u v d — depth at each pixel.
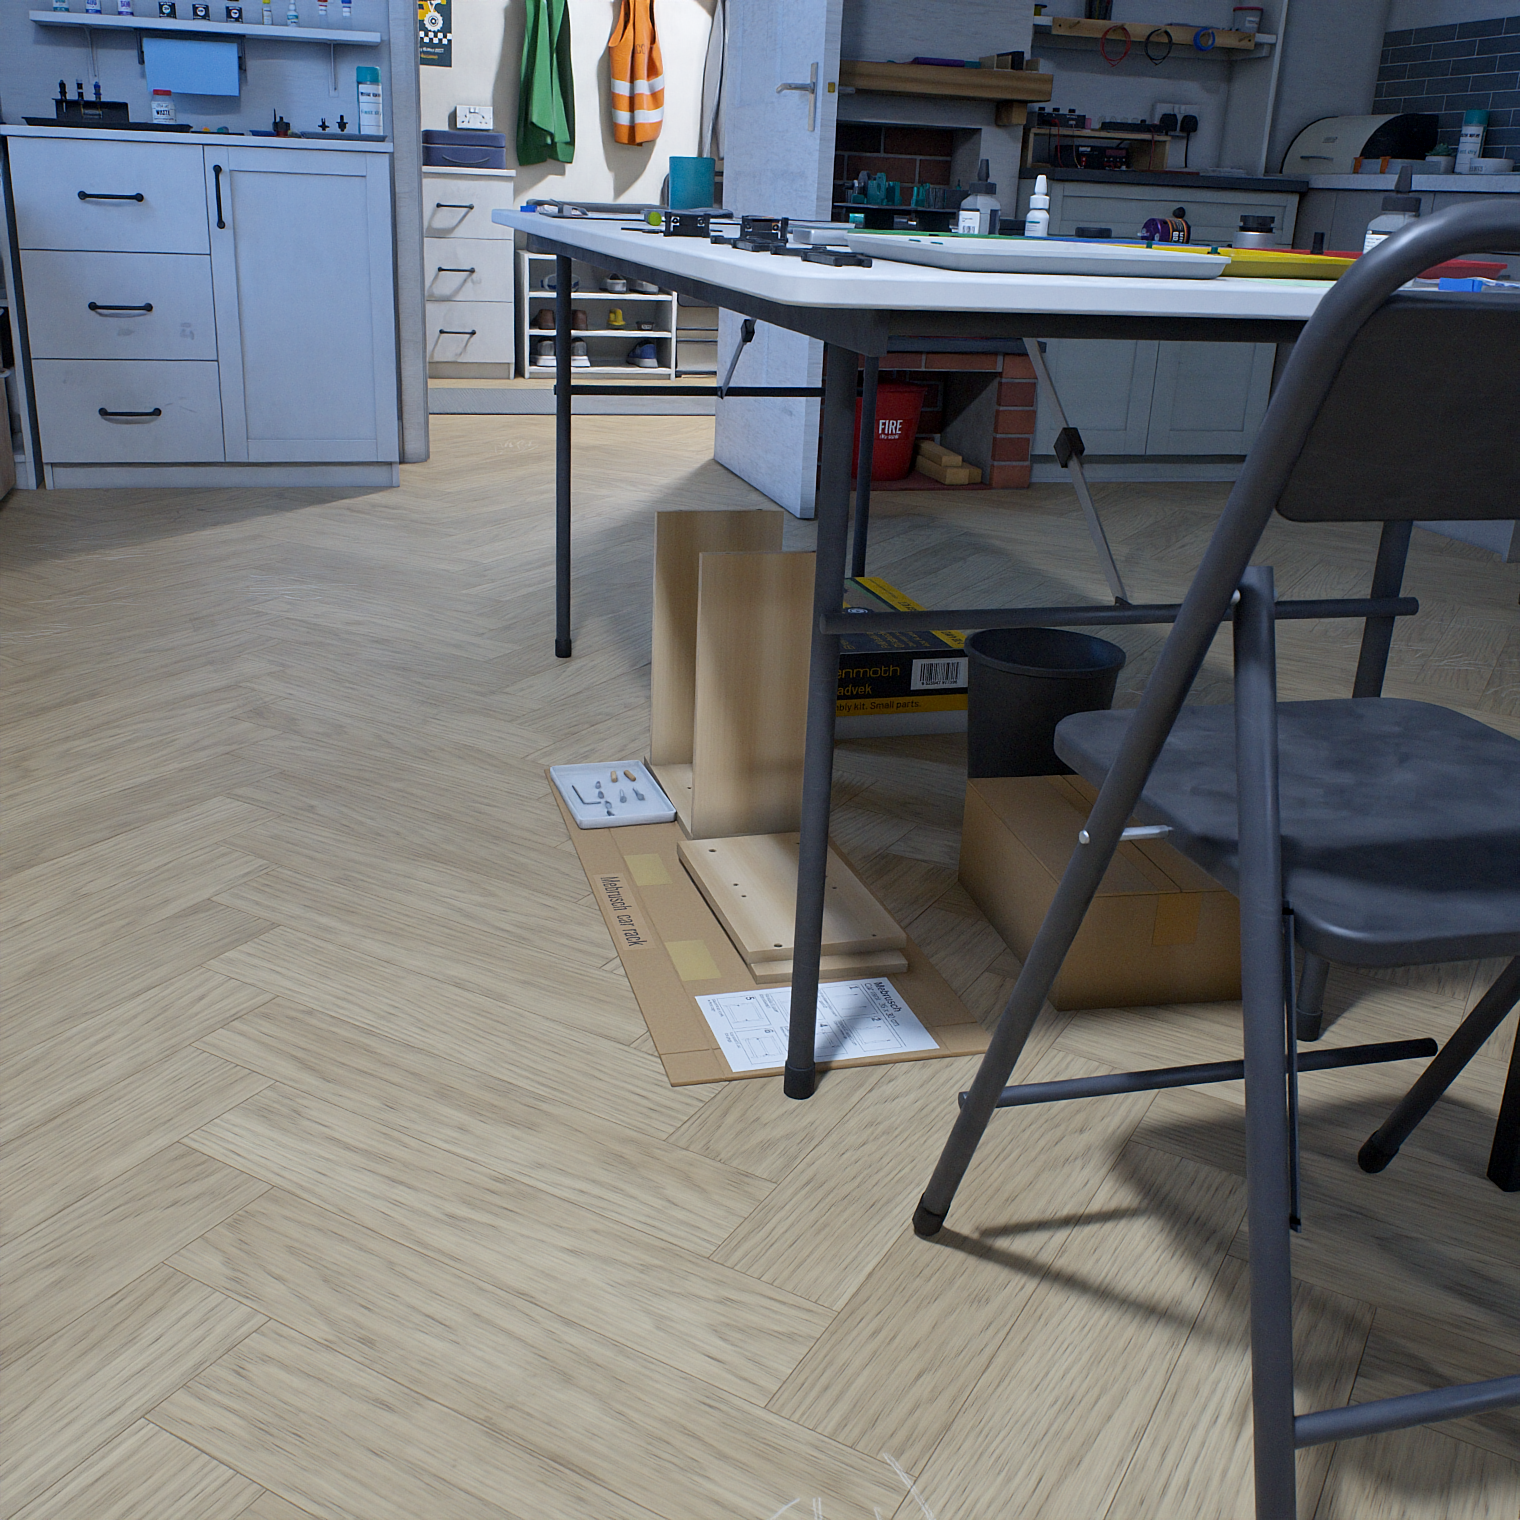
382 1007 1.572
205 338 3.910
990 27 4.333
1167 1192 1.332
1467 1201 1.338
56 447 3.905
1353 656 2.978
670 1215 1.274
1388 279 0.681
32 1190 1.269
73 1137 1.340
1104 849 0.935
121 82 4.040
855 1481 1.018
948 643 2.421
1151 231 1.734
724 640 1.887
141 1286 1.166
